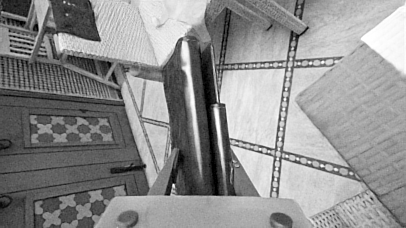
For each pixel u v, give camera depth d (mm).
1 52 1911
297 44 1223
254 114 1358
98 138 2033
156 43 1321
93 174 1815
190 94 169
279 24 1302
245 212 76
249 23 1439
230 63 1514
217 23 1626
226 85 1521
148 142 2096
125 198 84
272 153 1264
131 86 2395
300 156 1165
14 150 1641
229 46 1532
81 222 1582
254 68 1385
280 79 1267
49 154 1738
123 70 2541
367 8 1041
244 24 1465
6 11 2270
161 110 2001
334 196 1060
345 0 1099
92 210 1659
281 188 1218
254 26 1412
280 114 1250
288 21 1082
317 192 1105
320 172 1101
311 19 1189
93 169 1839
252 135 1356
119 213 77
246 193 127
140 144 2184
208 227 70
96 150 1953
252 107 1371
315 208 1107
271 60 1313
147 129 2126
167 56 1245
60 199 1598
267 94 1311
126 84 2471
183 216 75
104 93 2396
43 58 2069
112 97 2422
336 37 1105
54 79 2170
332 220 617
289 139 1207
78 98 2176
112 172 1896
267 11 983
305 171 1145
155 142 2021
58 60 2137
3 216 1409
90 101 2230
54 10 1108
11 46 2153
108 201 1753
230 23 1544
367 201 610
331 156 1076
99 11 1267
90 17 1193
